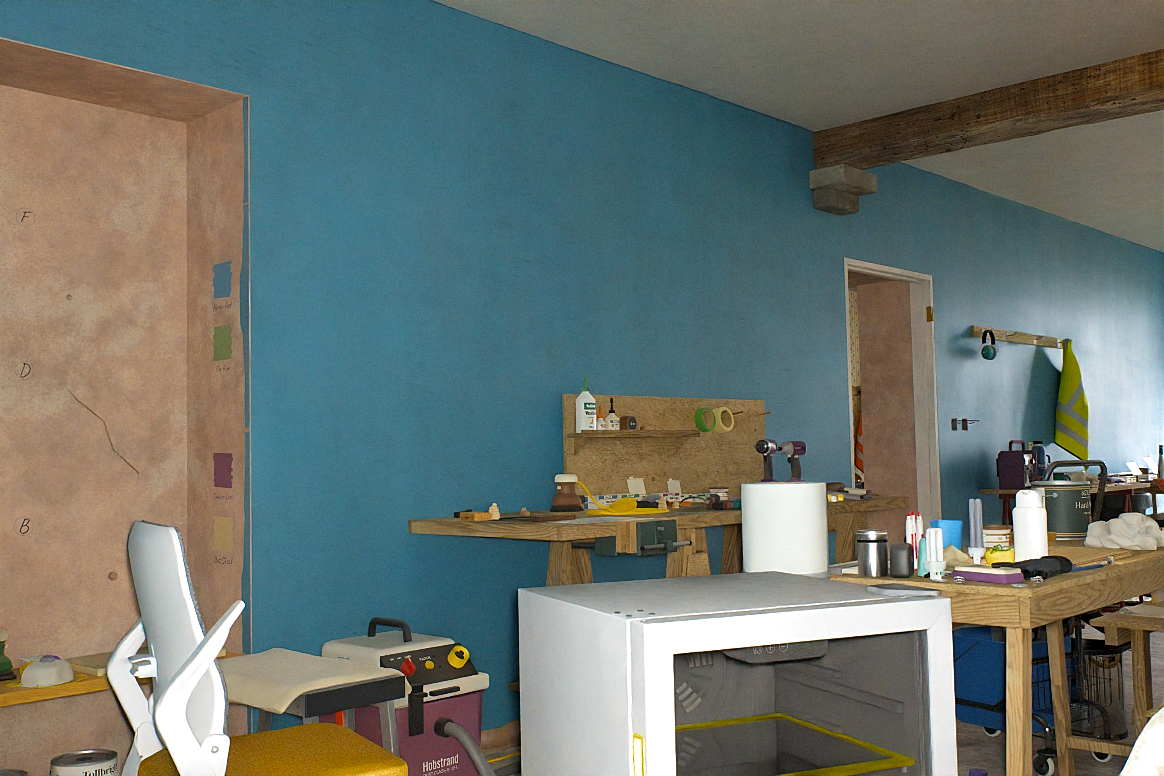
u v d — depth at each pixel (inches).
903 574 92.99
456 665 133.46
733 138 215.11
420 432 157.95
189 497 148.81
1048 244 321.83
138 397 145.25
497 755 162.84
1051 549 109.65
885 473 277.04
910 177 264.91
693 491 195.74
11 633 132.78
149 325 146.82
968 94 212.18
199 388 147.78
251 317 140.12
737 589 69.76
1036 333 312.40
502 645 166.67
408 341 157.30
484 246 168.35
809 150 234.09
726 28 176.53
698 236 205.70
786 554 89.31
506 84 173.36
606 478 180.12
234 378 141.93
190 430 149.09
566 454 174.02
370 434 151.90
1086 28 179.73
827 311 235.73
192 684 80.48
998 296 296.05
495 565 166.53
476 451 165.09
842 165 228.37
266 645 139.18
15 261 135.34
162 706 79.50
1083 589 92.56
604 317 186.43
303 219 146.23
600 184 187.48
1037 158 260.67
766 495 90.05
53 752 135.44
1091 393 339.28
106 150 143.99
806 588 69.55
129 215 145.69
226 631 81.55
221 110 145.84
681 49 185.32
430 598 157.64
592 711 62.07
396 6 158.95
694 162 206.03
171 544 83.26
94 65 129.33
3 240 134.49
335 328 148.83
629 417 181.03
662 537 141.41
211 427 145.44
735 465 204.81
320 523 145.61
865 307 281.92
